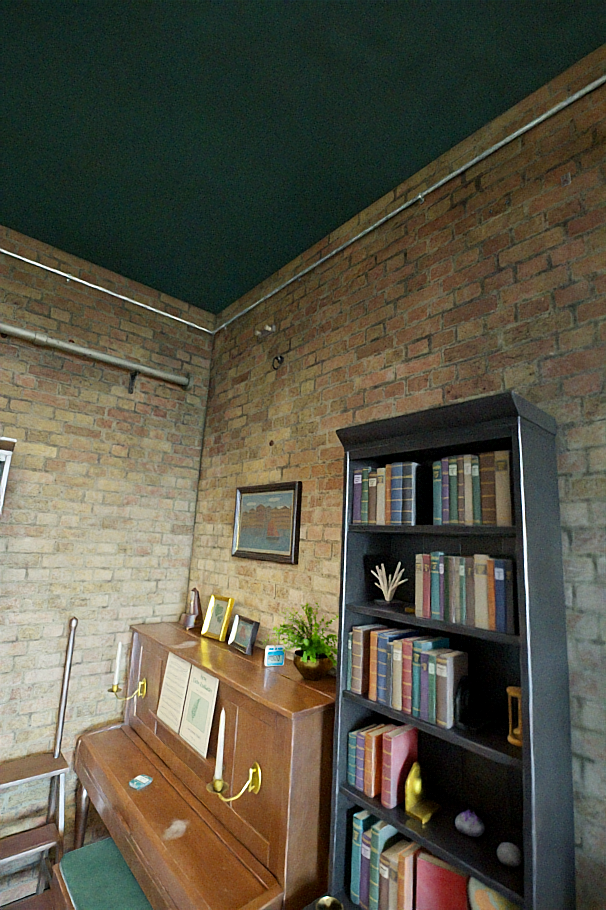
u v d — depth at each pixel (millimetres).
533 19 1274
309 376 2197
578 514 1172
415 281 1761
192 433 2956
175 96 1582
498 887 929
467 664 1204
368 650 1385
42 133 1753
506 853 987
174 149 1812
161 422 2814
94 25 1351
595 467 1158
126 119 1681
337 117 1637
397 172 1874
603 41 1315
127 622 2528
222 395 2896
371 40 1365
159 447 2786
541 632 1022
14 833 2039
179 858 1372
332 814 1298
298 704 1406
